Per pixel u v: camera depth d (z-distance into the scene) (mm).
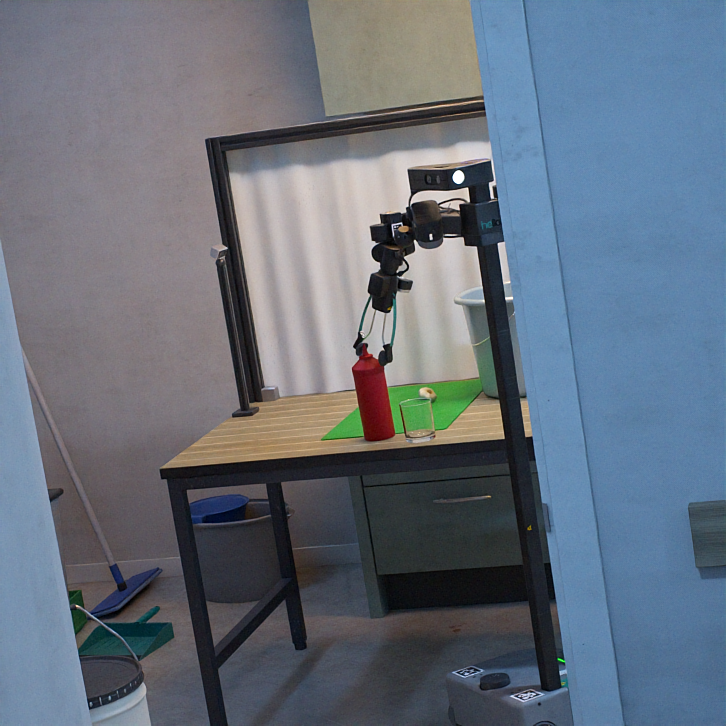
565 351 3078
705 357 3037
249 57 6565
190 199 6718
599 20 2972
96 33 6680
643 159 2999
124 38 6659
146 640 6334
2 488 3243
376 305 5103
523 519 4833
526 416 5187
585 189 3030
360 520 6153
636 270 3036
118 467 6991
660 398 3068
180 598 6738
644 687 3171
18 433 3308
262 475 5186
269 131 5714
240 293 5839
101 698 4613
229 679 5862
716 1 2924
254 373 5880
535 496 5996
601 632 3157
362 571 6720
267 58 6550
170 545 7003
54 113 6777
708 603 3116
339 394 5829
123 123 6722
